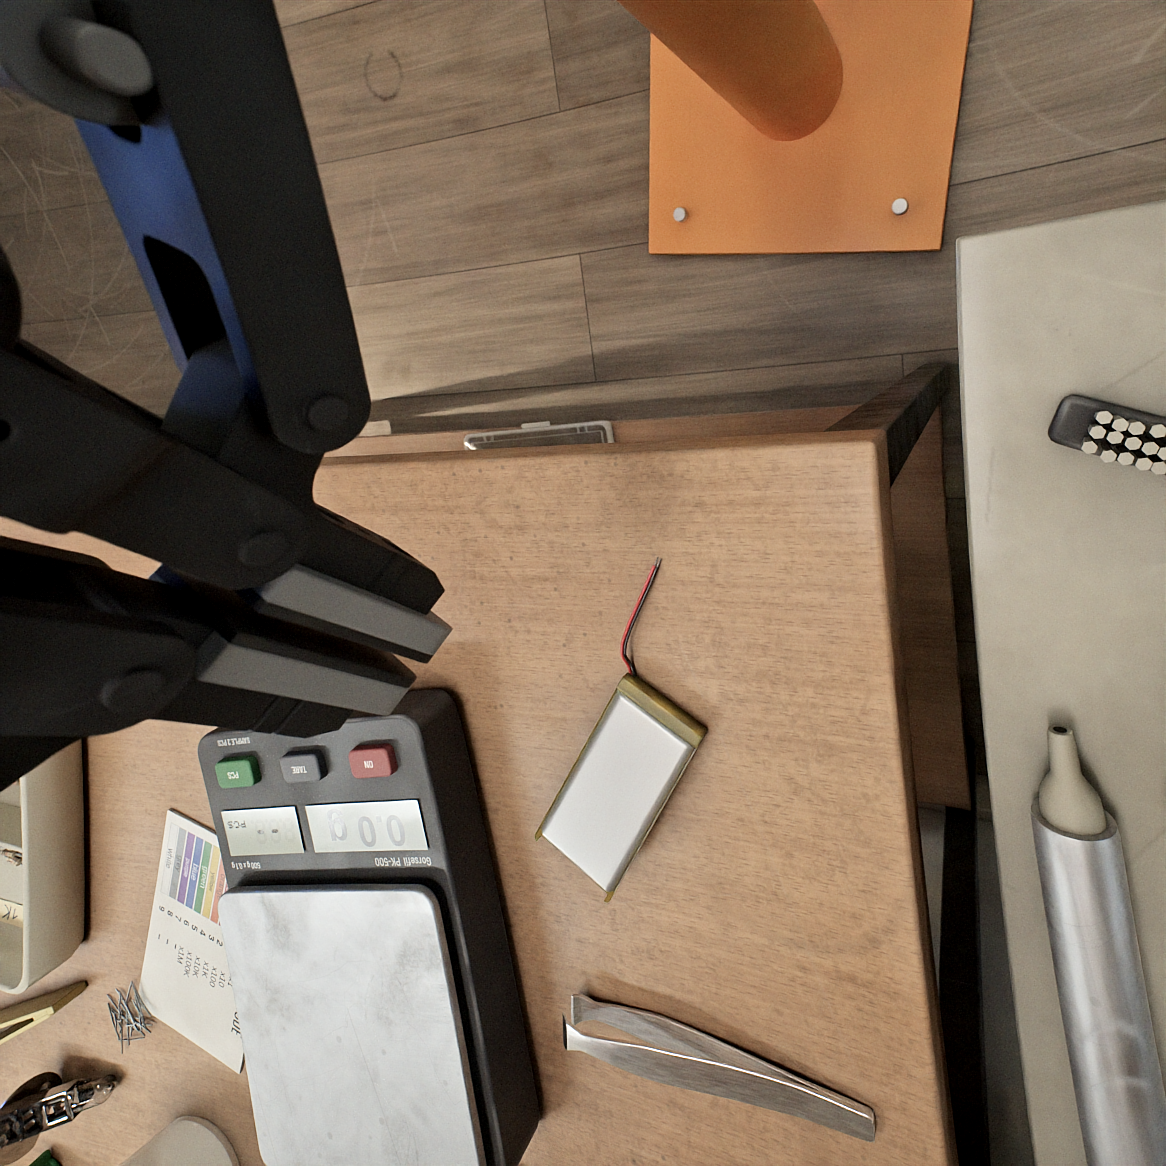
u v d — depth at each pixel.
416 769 0.237
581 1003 0.248
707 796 0.222
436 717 0.242
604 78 0.994
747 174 0.929
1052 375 0.186
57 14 0.072
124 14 0.070
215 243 0.080
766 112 0.785
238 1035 0.317
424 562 0.249
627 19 0.970
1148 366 0.178
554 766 0.242
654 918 0.236
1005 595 0.199
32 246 1.463
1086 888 0.186
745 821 0.218
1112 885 0.185
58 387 0.070
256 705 0.110
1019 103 0.821
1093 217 0.178
